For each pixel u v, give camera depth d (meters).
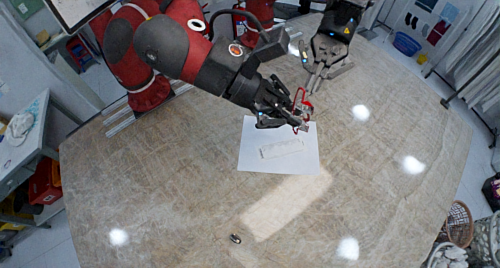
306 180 0.555
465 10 1.362
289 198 0.529
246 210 0.514
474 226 0.827
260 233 0.480
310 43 0.335
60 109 1.019
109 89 2.036
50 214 1.053
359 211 0.497
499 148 1.323
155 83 0.660
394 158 0.580
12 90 0.684
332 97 0.724
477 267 0.751
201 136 0.641
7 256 0.807
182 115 0.689
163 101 0.695
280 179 0.559
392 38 2.609
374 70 0.820
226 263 0.438
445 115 0.678
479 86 1.399
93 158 0.597
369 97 0.726
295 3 3.136
